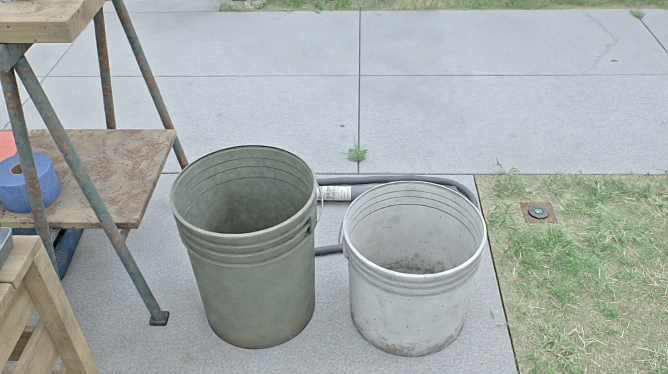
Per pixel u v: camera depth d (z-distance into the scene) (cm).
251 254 118.3
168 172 191.4
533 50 249.0
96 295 152.6
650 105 215.0
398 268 156.9
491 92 224.1
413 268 156.7
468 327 142.6
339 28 269.0
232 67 243.3
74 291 153.8
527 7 283.7
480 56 245.9
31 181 119.4
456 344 139.0
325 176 187.8
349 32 265.6
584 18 271.5
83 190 120.2
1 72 104.4
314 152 197.6
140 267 159.8
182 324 145.1
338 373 133.8
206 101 223.6
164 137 157.3
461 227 140.0
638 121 207.4
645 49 247.5
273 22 275.3
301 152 197.8
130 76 240.1
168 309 148.7
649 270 157.1
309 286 137.4
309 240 129.1
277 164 138.6
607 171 186.7
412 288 121.1
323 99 222.9
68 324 112.5
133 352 139.2
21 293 103.8
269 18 278.7
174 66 245.0
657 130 203.0
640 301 149.3
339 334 141.8
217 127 210.1
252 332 134.8
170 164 194.3
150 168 147.2
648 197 179.1
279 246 119.8
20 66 103.6
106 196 139.3
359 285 130.2
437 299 124.4
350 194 175.0
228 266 120.2
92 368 122.7
